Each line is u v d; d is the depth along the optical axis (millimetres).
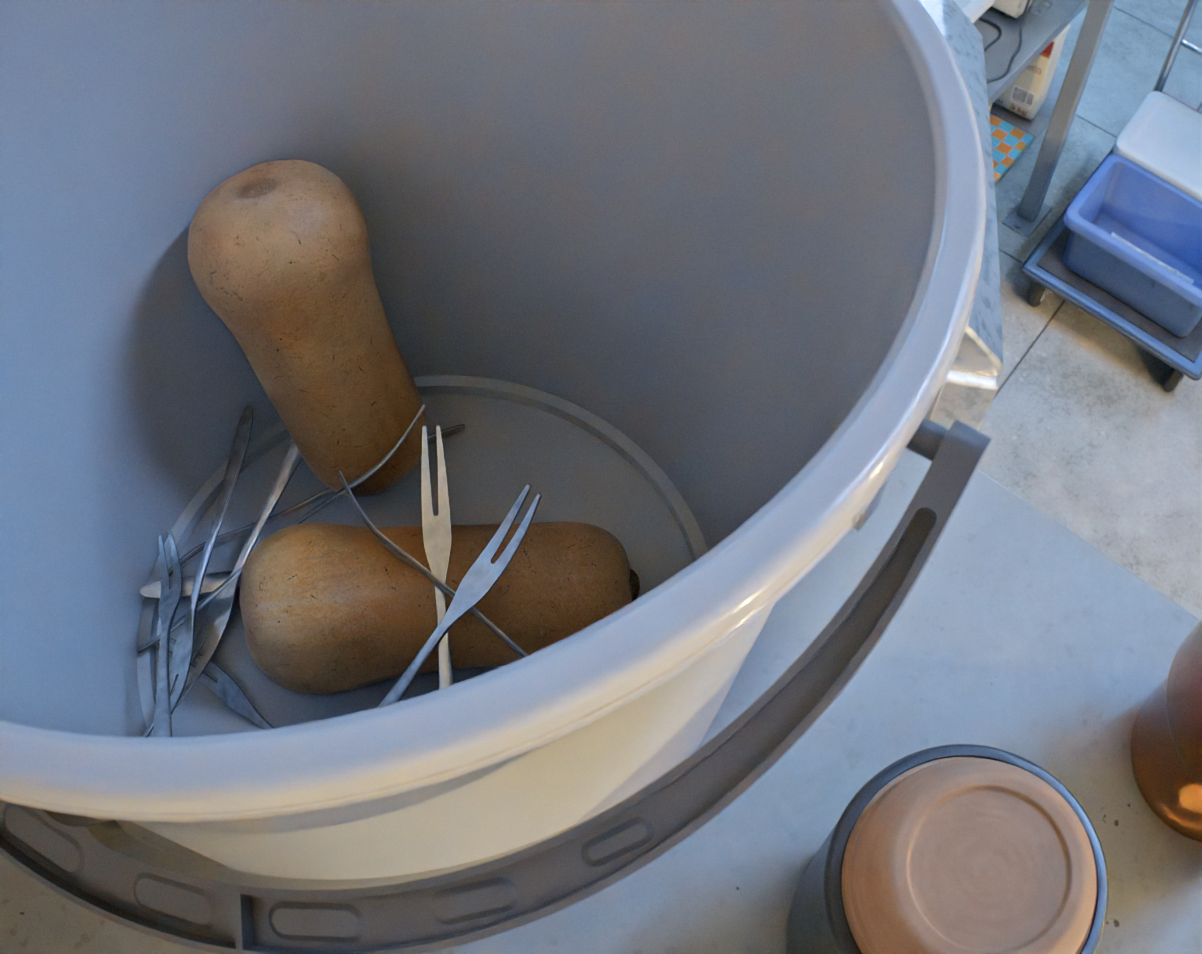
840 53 253
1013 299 2648
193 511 435
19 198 311
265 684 403
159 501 419
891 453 169
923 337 179
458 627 371
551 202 386
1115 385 2516
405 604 367
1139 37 3254
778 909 366
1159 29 3286
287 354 362
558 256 404
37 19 286
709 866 374
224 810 144
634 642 152
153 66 323
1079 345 2576
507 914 189
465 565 373
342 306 359
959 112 209
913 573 173
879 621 173
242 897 200
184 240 373
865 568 433
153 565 422
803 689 179
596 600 376
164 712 344
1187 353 2372
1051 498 2355
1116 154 2467
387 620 366
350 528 383
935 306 183
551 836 186
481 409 467
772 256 316
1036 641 416
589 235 388
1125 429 2450
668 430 426
